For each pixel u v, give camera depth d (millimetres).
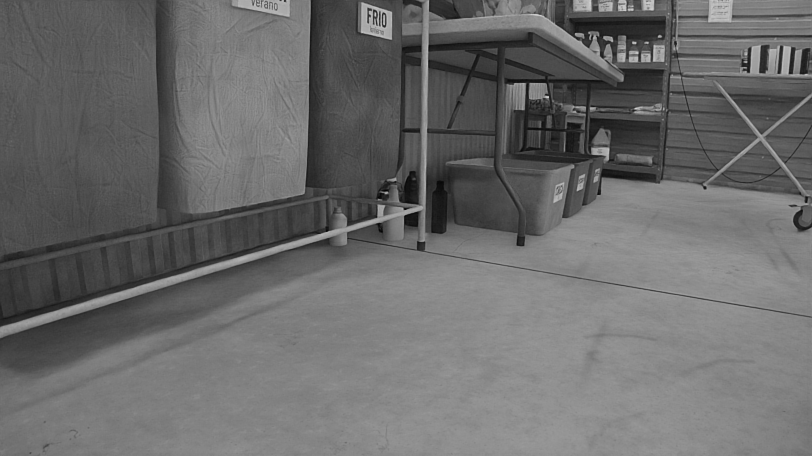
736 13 3298
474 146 2961
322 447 629
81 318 1004
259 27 971
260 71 993
